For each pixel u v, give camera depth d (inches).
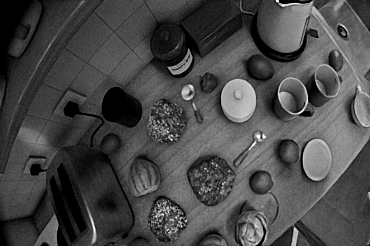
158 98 22.98
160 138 21.39
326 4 25.55
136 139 23.22
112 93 19.40
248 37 21.38
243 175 20.70
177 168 22.06
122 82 23.02
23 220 24.72
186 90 22.16
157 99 22.99
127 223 20.81
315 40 19.75
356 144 18.19
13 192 18.49
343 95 18.80
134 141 23.26
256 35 20.53
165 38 17.01
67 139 22.62
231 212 20.70
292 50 18.68
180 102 22.43
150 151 22.78
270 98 20.58
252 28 20.46
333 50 17.66
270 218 19.87
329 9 25.47
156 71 23.27
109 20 14.40
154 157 22.64
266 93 20.69
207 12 19.41
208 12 19.39
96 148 22.64
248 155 20.72
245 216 17.03
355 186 47.80
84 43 14.27
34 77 5.81
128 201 22.67
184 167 21.92
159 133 21.18
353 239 46.49
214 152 21.40
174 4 18.03
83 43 14.18
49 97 15.24
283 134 20.12
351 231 46.96
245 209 20.44
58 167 16.84
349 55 18.61
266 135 20.47
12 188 17.83
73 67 15.31
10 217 20.83
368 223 7.56
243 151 20.84
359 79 18.18
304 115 18.54
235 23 19.98
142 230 22.47
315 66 19.68
